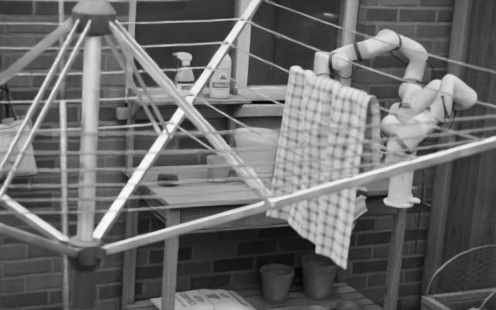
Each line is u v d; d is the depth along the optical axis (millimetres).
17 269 4856
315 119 2893
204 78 3251
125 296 5045
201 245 5230
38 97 2373
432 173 5722
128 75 2790
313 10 6375
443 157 2323
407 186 4654
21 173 4602
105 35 2634
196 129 5066
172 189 4663
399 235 5047
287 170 3056
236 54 5161
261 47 6797
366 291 5727
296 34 6569
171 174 4760
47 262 4910
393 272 5085
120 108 4851
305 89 2914
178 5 6489
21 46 4616
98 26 2492
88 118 2572
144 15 6413
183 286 5244
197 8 6547
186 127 5042
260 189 2502
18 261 4849
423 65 5153
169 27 6499
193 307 4869
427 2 5444
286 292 5217
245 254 5350
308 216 2970
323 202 2845
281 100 5313
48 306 4965
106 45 4777
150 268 5142
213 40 6644
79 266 2642
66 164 4570
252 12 3556
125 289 5038
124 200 2821
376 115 2693
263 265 5264
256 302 5214
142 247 5097
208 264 5273
